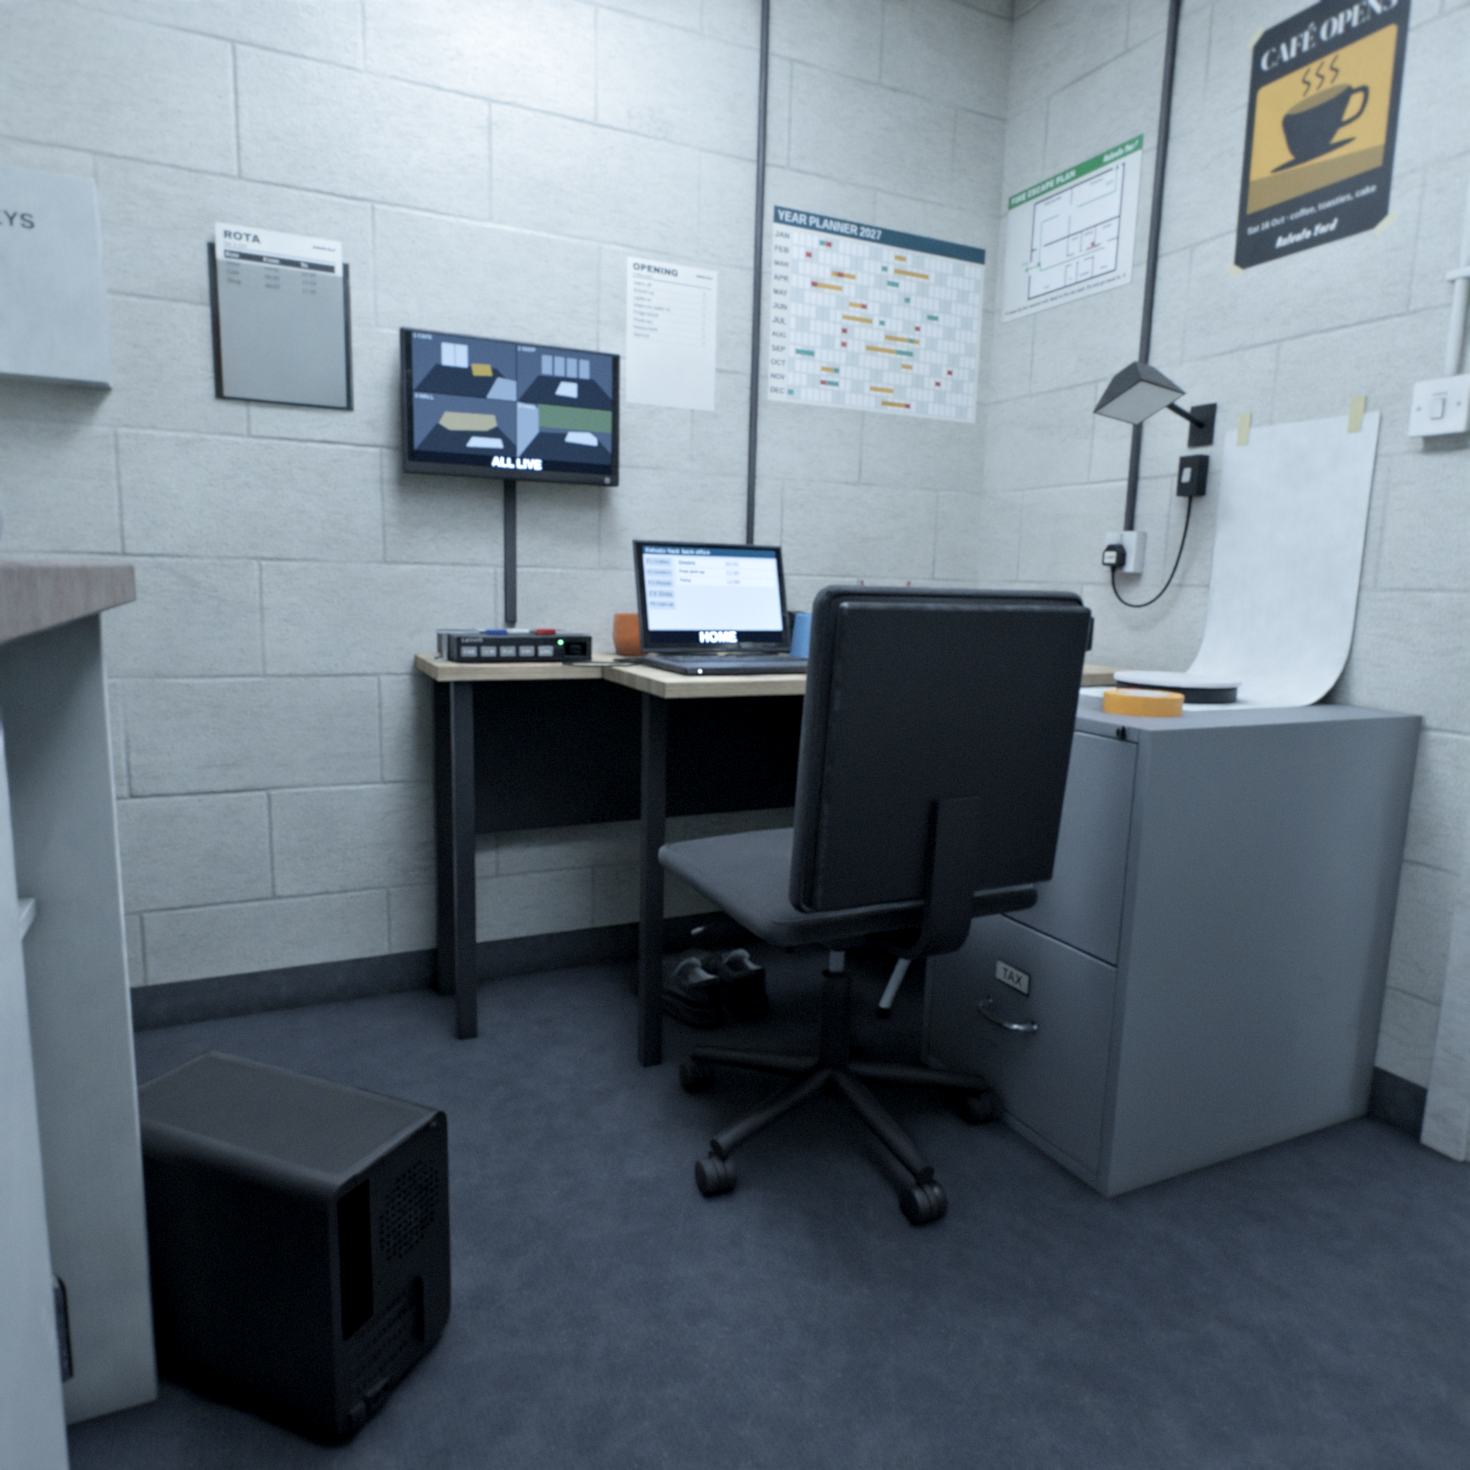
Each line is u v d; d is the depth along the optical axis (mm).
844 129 2299
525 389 2013
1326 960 1646
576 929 2318
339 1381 1022
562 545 2166
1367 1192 1537
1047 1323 1245
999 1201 1488
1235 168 1924
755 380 2279
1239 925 1536
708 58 2139
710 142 2169
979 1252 1373
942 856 1331
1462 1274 1356
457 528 2066
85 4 1677
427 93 1918
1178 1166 1563
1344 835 1615
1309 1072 1674
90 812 980
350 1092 1174
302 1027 1986
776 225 2263
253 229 1817
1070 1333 1229
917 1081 1666
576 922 2316
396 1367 1107
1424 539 1646
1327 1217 1472
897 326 2437
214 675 1915
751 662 1864
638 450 2206
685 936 2443
